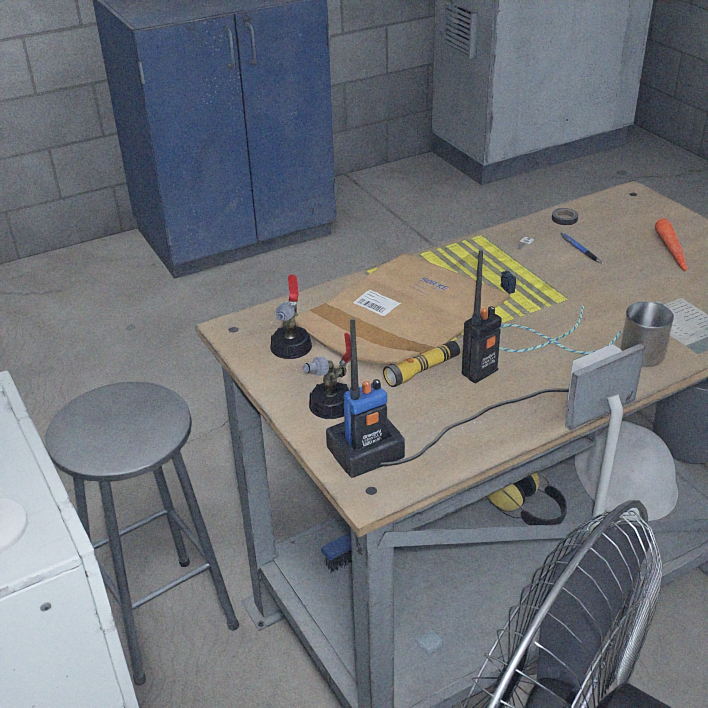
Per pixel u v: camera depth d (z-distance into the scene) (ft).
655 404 9.080
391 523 4.637
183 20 9.519
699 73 13.009
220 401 9.270
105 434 5.928
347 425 4.606
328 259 11.407
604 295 5.883
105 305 10.704
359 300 5.849
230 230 11.019
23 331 10.324
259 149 10.646
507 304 5.819
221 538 7.824
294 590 6.613
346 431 4.646
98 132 11.229
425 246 11.604
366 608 4.939
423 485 4.575
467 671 6.055
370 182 13.049
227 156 10.494
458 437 4.850
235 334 5.636
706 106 13.077
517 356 5.395
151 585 7.443
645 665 6.754
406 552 6.869
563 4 11.795
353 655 6.171
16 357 9.939
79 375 9.662
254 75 10.141
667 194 12.558
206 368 9.707
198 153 10.303
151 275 11.204
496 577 6.664
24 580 2.489
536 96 12.365
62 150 11.132
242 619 7.159
